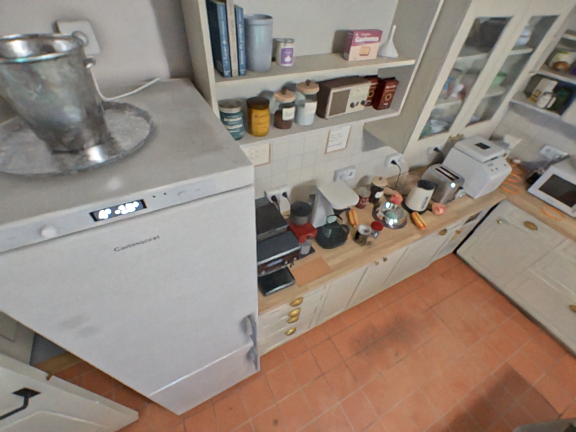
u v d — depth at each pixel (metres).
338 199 1.423
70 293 0.602
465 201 2.053
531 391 1.948
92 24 0.796
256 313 1.182
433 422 1.784
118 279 0.644
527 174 2.375
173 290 0.778
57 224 0.483
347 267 1.555
